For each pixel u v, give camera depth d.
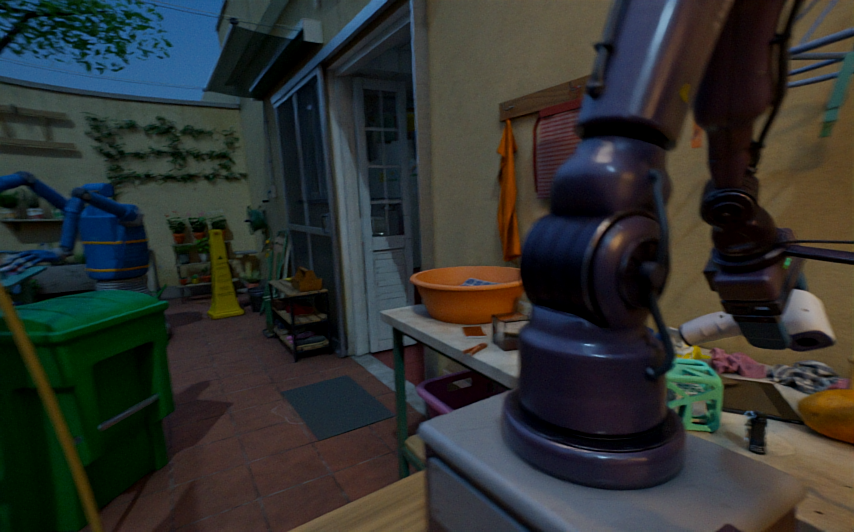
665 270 0.295
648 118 0.298
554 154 1.353
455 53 1.840
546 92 1.435
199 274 6.137
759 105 0.432
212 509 1.846
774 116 0.440
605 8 1.247
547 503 0.293
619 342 0.310
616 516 0.281
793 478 0.322
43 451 1.762
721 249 0.535
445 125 1.962
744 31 0.406
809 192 0.927
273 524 1.741
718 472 0.322
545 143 1.373
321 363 3.376
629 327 0.313
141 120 5.597
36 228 5.311
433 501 0.395
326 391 2.868
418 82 2.005
